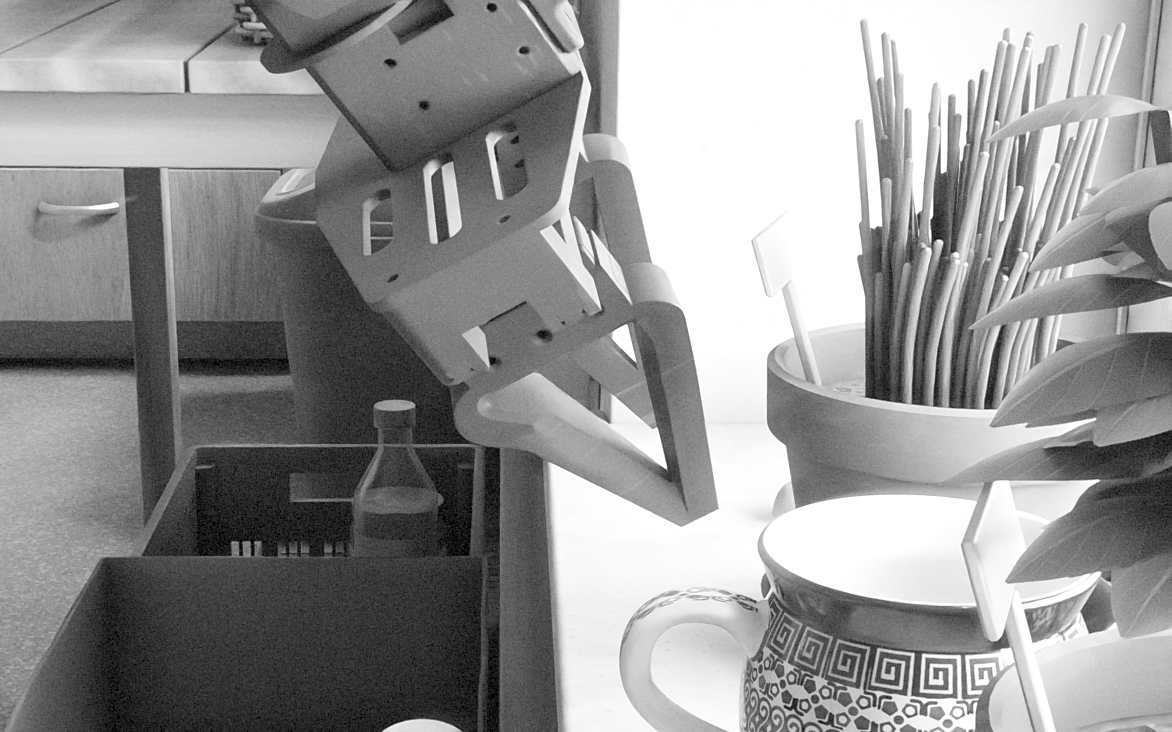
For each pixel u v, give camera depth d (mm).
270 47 427
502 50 414
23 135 1044
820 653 504
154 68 1020
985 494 388
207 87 1024
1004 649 495
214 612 1570
